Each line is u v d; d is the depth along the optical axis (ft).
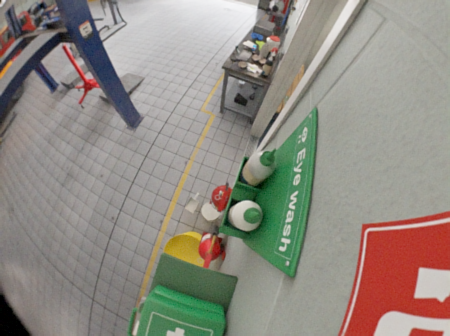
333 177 0.560
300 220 0.621
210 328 0.699
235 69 5.366
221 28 12.018
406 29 0.288
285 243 0.650
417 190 0.218
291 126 1.374
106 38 9.066
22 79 1.559
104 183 5.336
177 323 0.669
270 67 5.085
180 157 6.619
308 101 1.131
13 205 2.827
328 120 0.742
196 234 4.849
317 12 2.556
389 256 0.213
